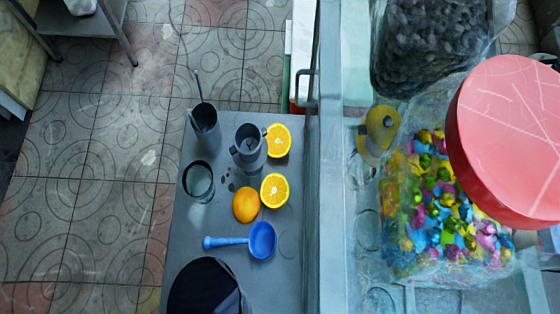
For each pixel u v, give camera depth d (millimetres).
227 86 2004
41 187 1789
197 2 2191
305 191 932
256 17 2166
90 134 1889
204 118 955
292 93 1161
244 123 835
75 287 1640
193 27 2130
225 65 2049
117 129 1902
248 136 882
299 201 923
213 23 2143
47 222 1733
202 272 594
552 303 888
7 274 1655
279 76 2035
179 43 2090
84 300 1623
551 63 1277
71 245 1700
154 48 2074
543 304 421
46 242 1703
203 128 980
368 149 709
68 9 1818
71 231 1722
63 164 1831
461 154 250
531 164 245
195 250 877
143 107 1948
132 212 1759
